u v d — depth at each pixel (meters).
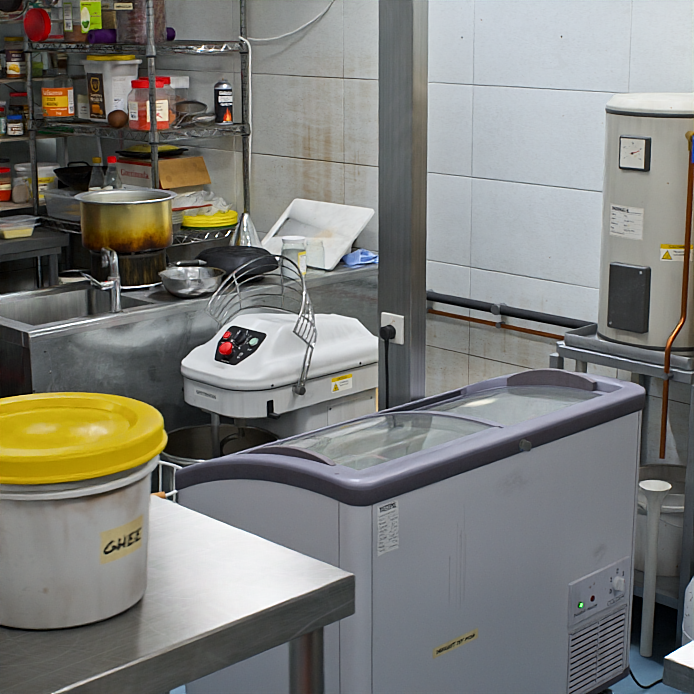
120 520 0.883
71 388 3.993
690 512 3.724
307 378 4.010
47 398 0.962
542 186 4.448
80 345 3.990
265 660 3.036
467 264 4.728
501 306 4.602
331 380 4.089
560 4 4.278
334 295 4.669
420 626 2.938
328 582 0.955
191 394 4.044
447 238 4.772
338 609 0.962
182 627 0.887
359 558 2.781
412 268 3.646
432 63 4.685
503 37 4.455
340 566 2.806
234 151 5.485
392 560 2.839
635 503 3.449
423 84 3.558
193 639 0.873
